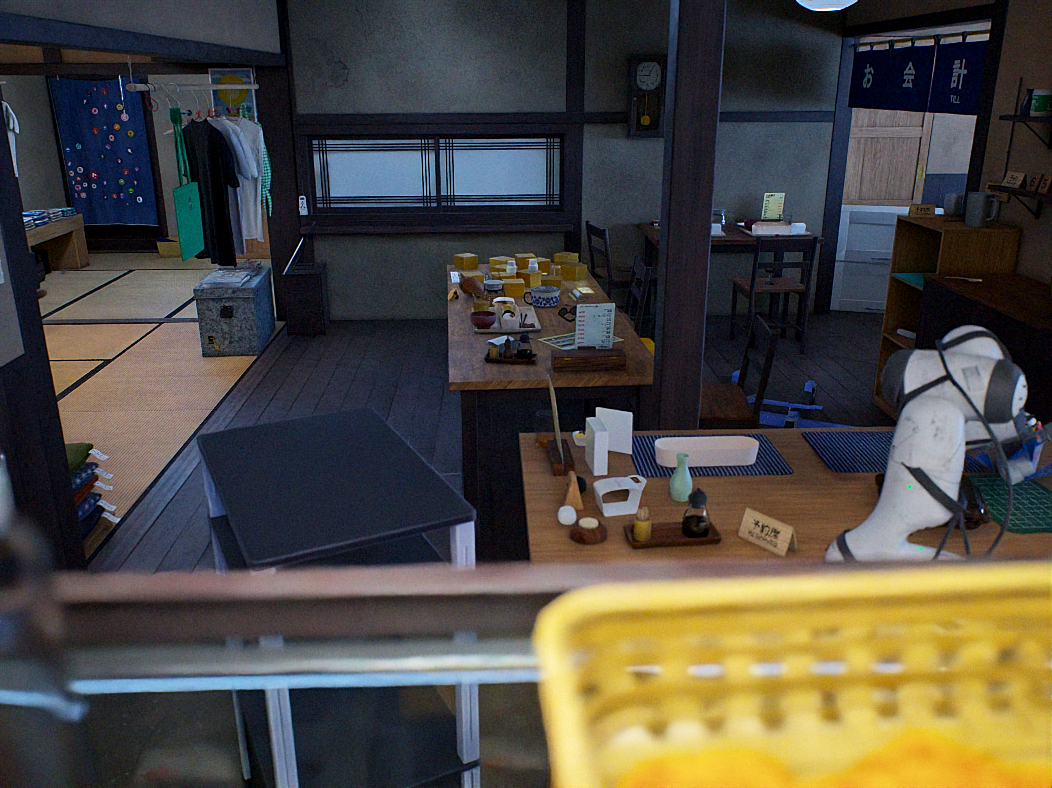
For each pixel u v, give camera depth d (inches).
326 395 197.76
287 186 247.86
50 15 111.31
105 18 127.47
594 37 238.33
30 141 333.27
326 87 239.99
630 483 80.89
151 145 359.78
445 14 235.14
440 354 227.51
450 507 60.43
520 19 236.21
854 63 239.09
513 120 243.93
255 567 53.64
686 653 13.87
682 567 18.76
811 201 254.74
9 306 99.12
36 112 338.04
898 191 300.15
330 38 236.04
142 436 175.08
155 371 214.93
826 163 251.40
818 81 244.08
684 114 96.25
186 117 350.43
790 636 14.04
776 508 81.51
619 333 149.33
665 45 239.63
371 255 255.22
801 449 94.62
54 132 351.92
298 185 247.66
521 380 125.98
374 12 234.36
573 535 75.56
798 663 14.07
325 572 18.63
